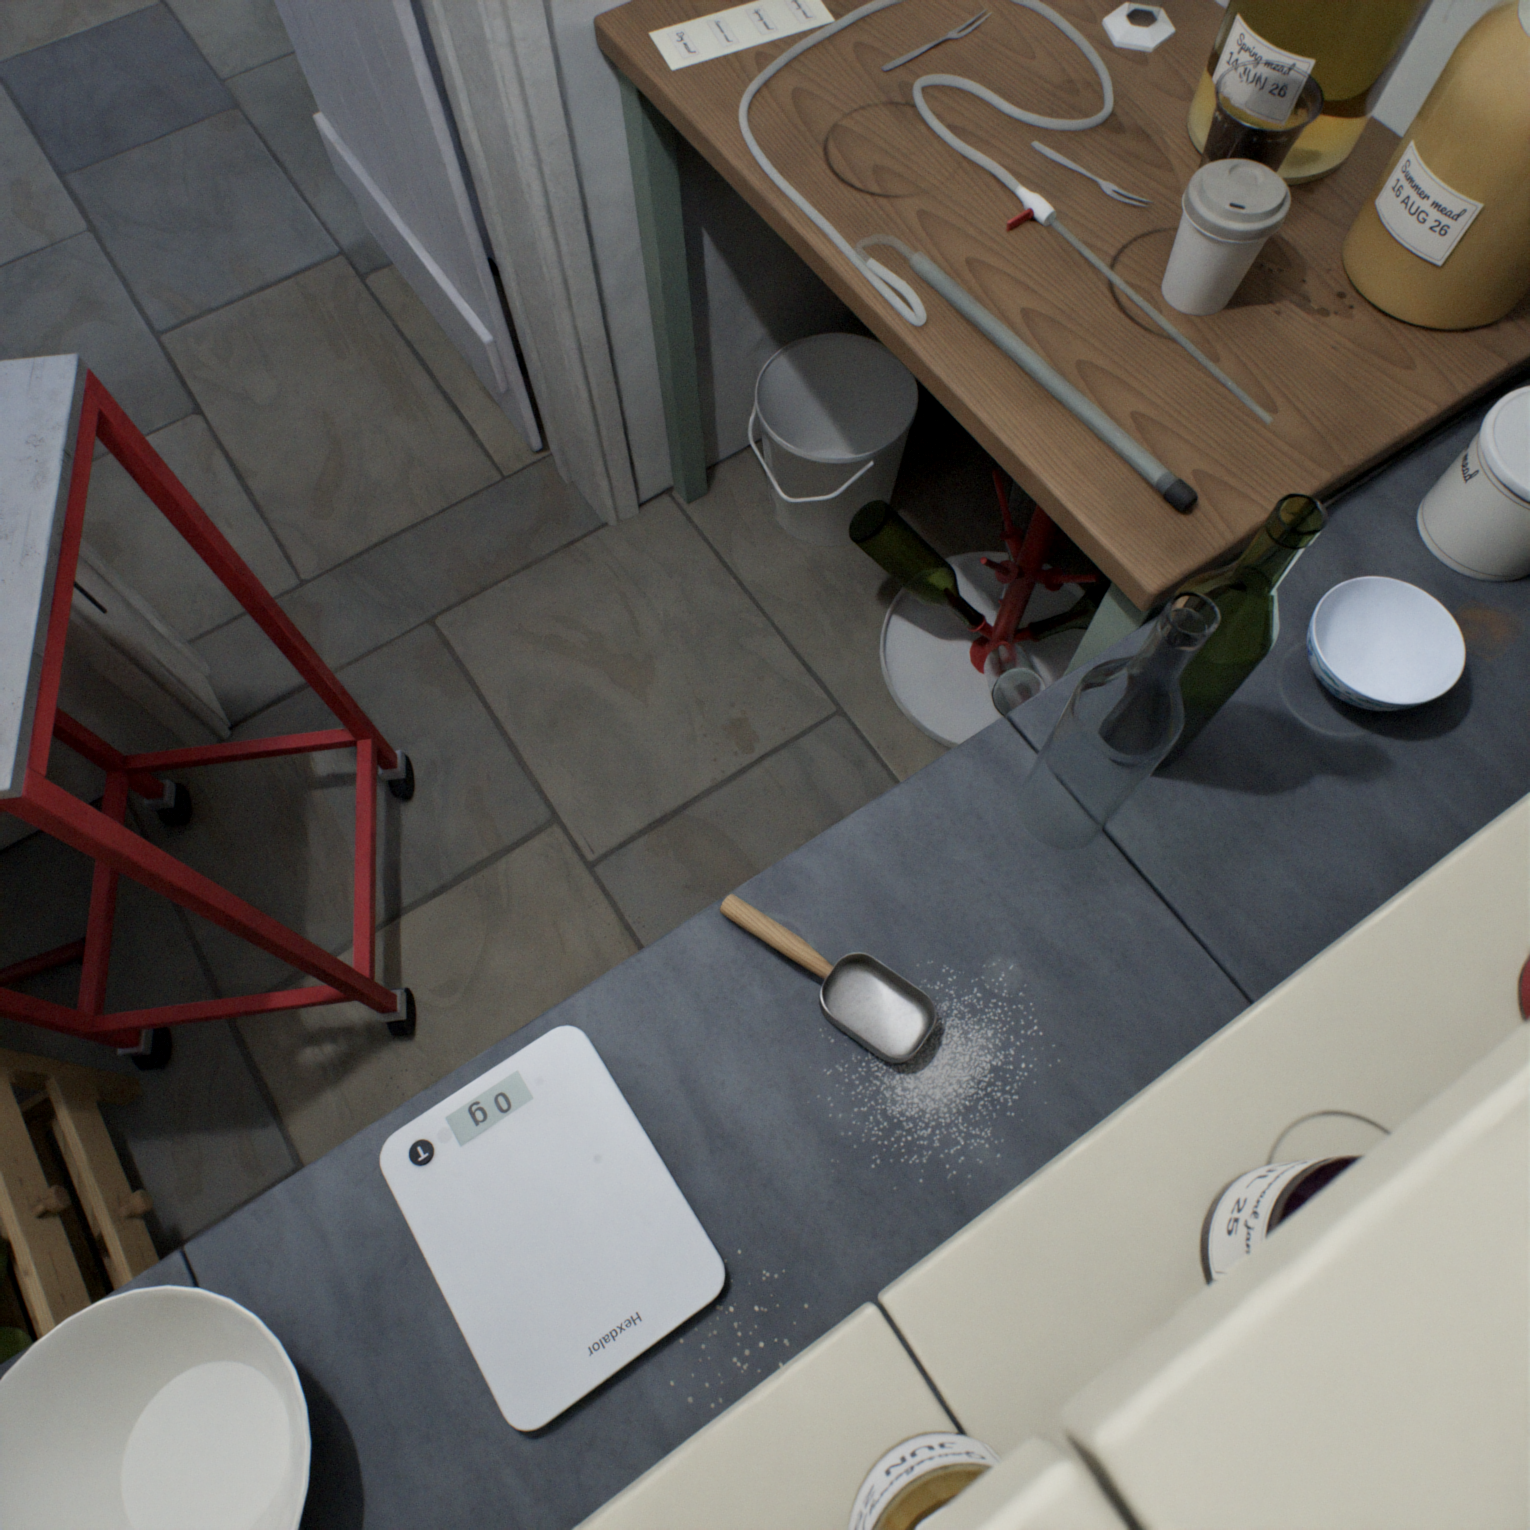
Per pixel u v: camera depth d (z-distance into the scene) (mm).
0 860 1708
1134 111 1128
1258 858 849
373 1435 697
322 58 1755
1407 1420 137
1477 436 897
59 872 1699
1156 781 876
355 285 2204
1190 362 990
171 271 2225
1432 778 875
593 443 1748
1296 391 974
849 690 1815
